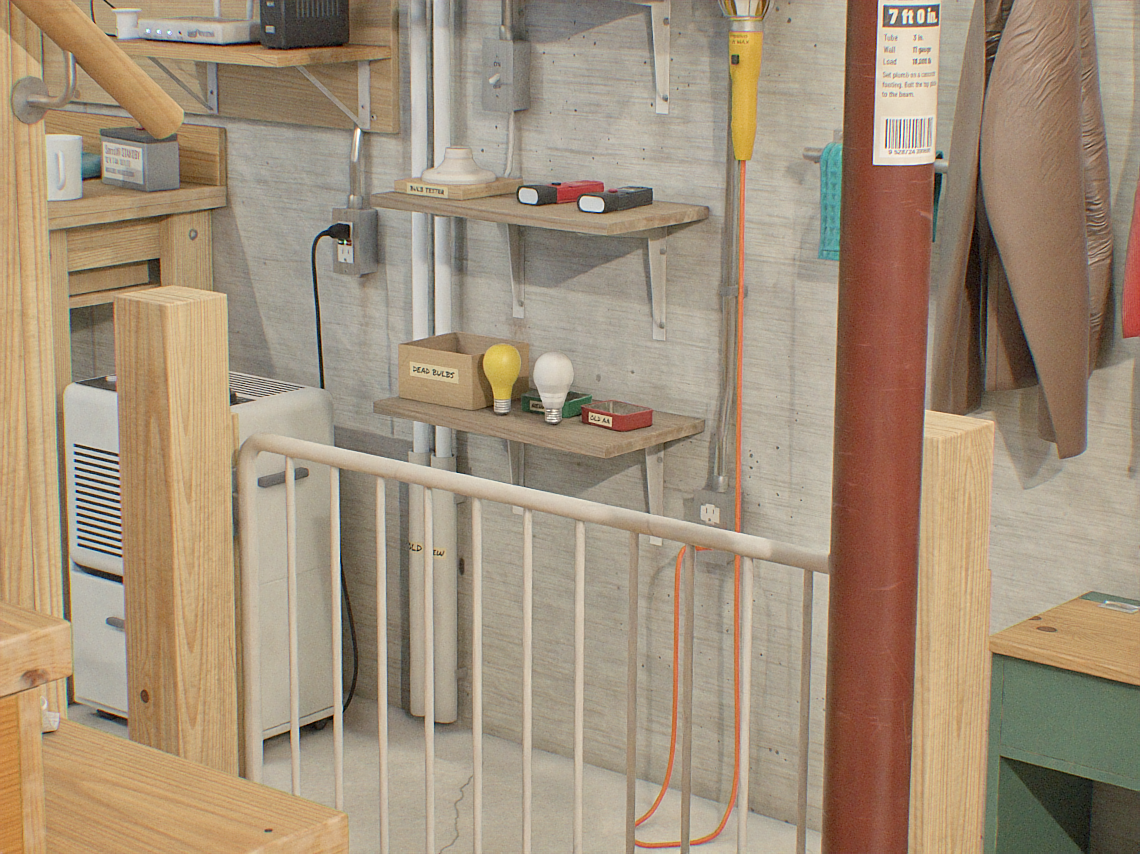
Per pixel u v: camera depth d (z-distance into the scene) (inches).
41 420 102.77
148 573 110.99
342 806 112.63
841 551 77.72
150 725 112.68
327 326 168.67
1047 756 126.34
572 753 160.95
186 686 111.38
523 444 159.12
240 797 70.34
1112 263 129.50
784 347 145.02
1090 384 132.81
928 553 84.66
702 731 153.76
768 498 147.58
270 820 68.69
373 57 158.64
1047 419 130.45
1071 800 135.10
